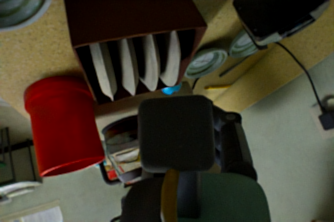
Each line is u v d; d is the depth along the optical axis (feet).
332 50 1.046
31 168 8.099
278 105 1.649
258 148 2.027
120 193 8.934
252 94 1.836
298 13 0.609
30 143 8.467
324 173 1.347
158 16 0.493
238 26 1.001
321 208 1.411
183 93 1.359
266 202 0.276
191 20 0.516
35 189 7.830
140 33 0.458
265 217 0.262
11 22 0.431
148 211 0.274
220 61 1.232
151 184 0.327
